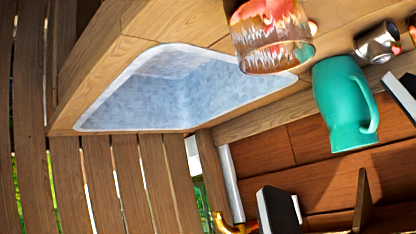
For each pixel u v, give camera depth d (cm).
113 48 34.4
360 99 54.1
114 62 38.2
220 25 36.2
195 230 101.2
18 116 61.9
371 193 72.6
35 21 68.1
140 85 79.2
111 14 40.0
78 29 80.0
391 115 67.8
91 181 75.9
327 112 57.1
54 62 62.5
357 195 64.8
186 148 113.5
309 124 82.4
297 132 85.2
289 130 86.8
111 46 33.9
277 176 90.4
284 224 14.6
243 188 99.6
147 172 91.7
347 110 54.3
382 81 11.2
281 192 16.3
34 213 60.9
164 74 84.4
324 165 80.1
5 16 60.3
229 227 66.1
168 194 96.1
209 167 96.5
